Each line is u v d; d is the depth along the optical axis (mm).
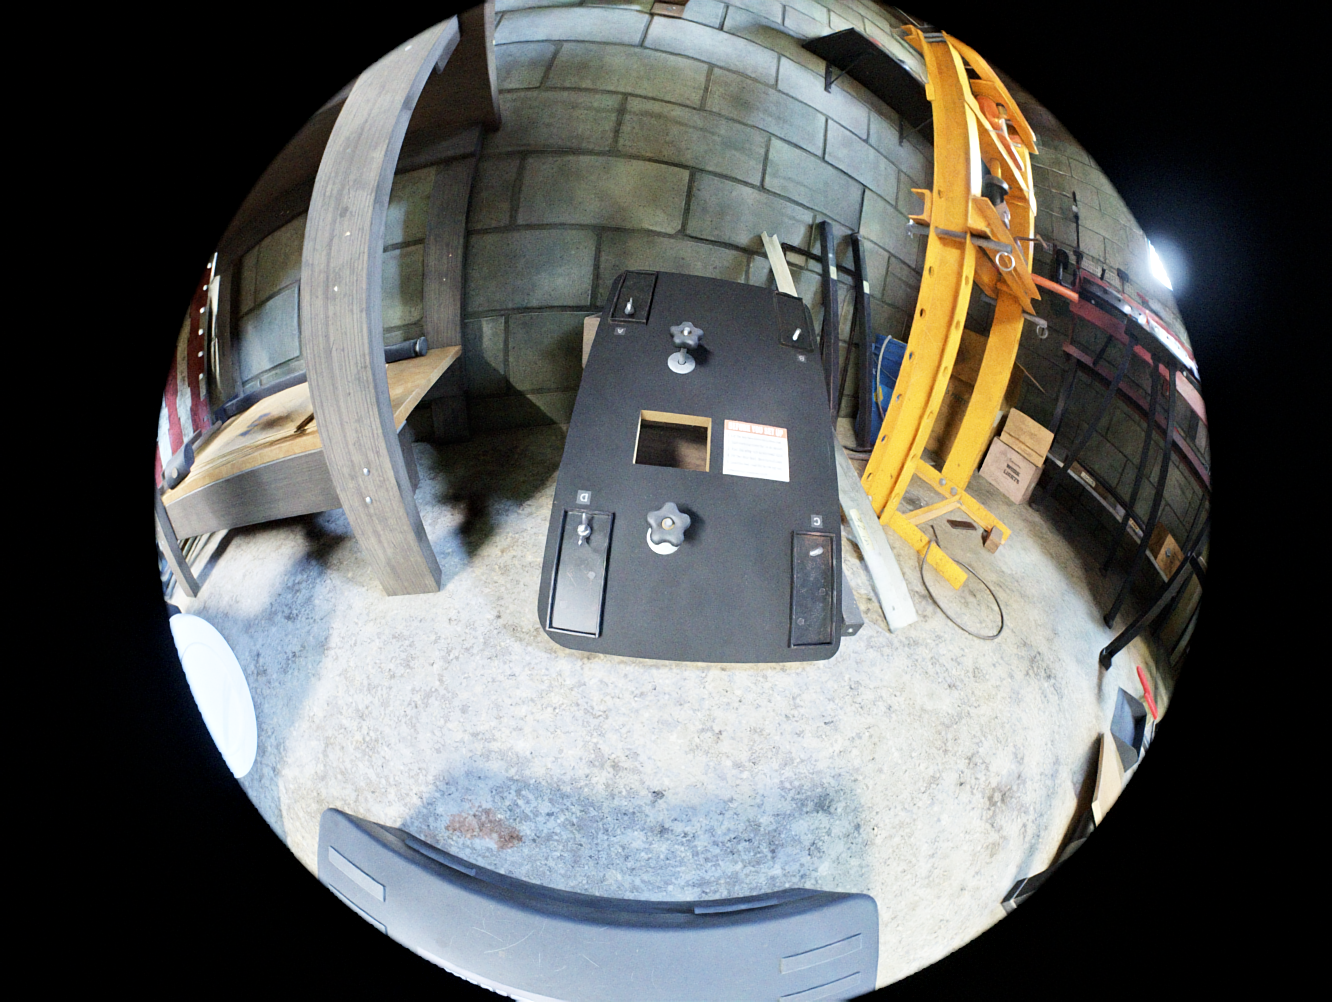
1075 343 790
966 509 779
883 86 355
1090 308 473
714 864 173
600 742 272
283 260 215
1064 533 792
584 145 459
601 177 528
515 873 131
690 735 292
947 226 359
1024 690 294
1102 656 268
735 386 467
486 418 756
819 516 418
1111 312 361
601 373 452
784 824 208
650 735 287
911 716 303
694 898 140
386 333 522
